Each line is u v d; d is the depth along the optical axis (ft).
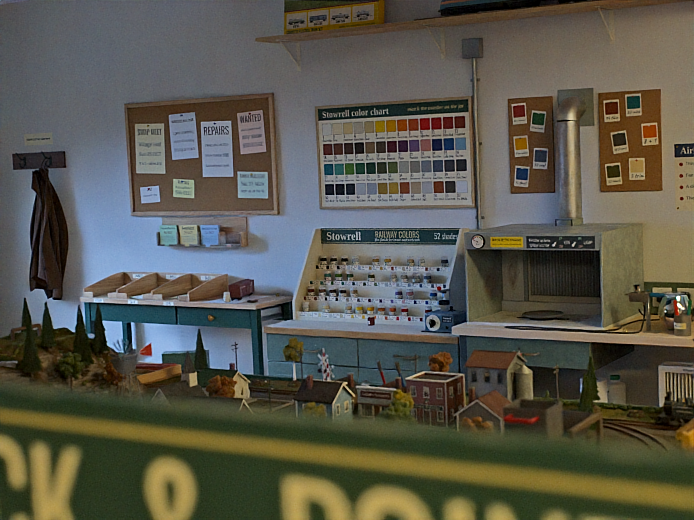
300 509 1.897
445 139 18.725
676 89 16.749
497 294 17.645
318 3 19.451
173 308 20.625
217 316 20.111
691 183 16.761
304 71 20.061
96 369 12.792
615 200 17.386
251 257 21.052
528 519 1.683
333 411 10.807
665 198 16.988
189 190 21.599
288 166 20.430
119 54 22.228
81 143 22.974
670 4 16.676
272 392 13.015
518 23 17.918
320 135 19.970
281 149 20.473
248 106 20.708
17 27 23.587
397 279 19.110
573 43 17.489
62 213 23.306
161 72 21.729
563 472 1.647
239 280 21.246
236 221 21.117
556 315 16.616
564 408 11.786
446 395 11.124
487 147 18.395
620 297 16.314
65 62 22.986
